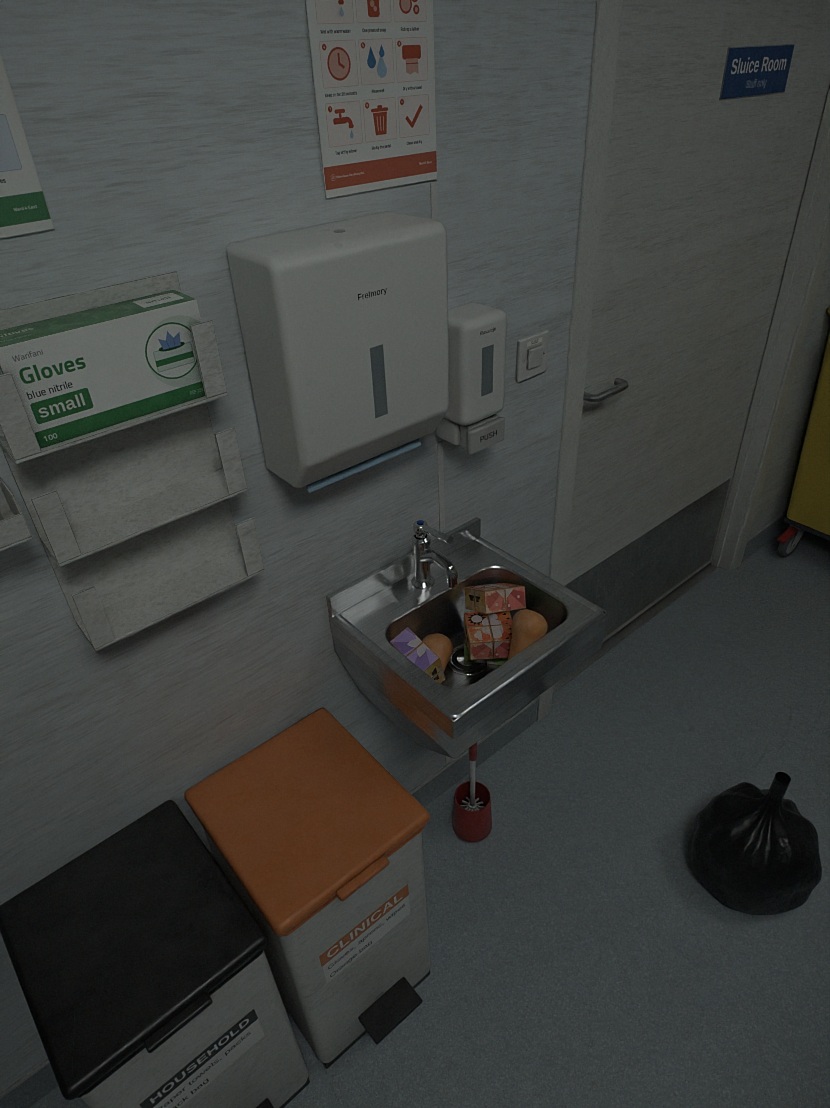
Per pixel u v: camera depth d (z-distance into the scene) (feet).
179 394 2.934
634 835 6.086
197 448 3.358
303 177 3.139
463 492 4.832
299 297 2.903
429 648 4.177
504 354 4.040
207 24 2.635
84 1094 3.069
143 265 2.863
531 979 5.178
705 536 8.631
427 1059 4.790
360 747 4.413
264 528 3.852
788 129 5.964
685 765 6.647
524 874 5.844
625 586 7.751
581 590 7.114
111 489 3.167
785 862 5.112
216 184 2.910
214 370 2.961
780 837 5.156
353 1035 4.758
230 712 4.290
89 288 2.769
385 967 4.610
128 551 3.355
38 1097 4.661
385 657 4.121
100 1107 3.221
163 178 2.770
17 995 4.149
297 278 2.860
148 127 2.658
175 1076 3.520
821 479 8.360
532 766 6.718
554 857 5.955
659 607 8.495
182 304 2.780
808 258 6.807
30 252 2.586
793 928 5.383
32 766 3.542
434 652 4.471
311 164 3.137
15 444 2.577
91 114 2.523
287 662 4.426
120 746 3.852
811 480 8.463
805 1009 4.926
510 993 5.107
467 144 3.627
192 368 2.922
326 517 4.113
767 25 5.181
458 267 3.944
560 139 4.023
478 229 3.919
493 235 4.009
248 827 3.983
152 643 3.697
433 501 4.669
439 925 5.532
